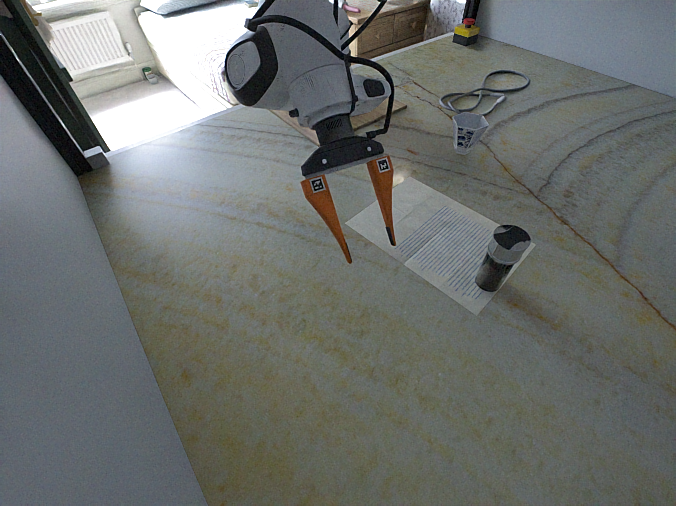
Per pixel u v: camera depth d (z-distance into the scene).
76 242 0.484
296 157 0.813
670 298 0.528
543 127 0.871
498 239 0.470
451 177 0.744
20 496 0.152
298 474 0.392
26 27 0.883
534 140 0.832
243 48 0.425
